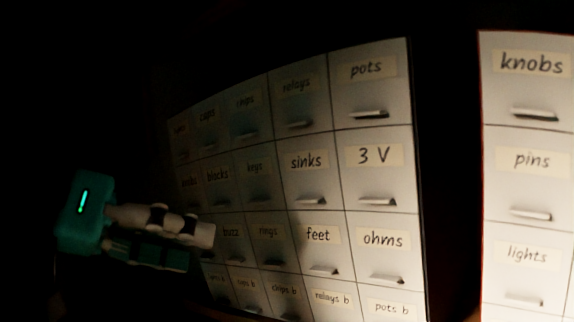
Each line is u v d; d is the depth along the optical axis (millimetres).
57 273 680
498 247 254
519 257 253
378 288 320
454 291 384
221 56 381
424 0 275
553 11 240
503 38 161
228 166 296
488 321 297
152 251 234
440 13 283
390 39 182
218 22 232
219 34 279
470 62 299
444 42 308
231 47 367
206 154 296
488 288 279
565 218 222
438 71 233
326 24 322
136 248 223
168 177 597
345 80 211
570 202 214
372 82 207
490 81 184
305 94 227
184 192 343
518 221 237
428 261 294
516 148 206
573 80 163
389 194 260
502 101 190
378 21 307
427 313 321
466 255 405
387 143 235
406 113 216
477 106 348
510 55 167
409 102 210
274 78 223
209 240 237
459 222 357
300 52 358
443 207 304
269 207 309
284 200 298
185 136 290
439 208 296
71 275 753
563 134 189
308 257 329
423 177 252
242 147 281
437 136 260
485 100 193
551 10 240
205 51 331
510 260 257
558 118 183
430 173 262
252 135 256
